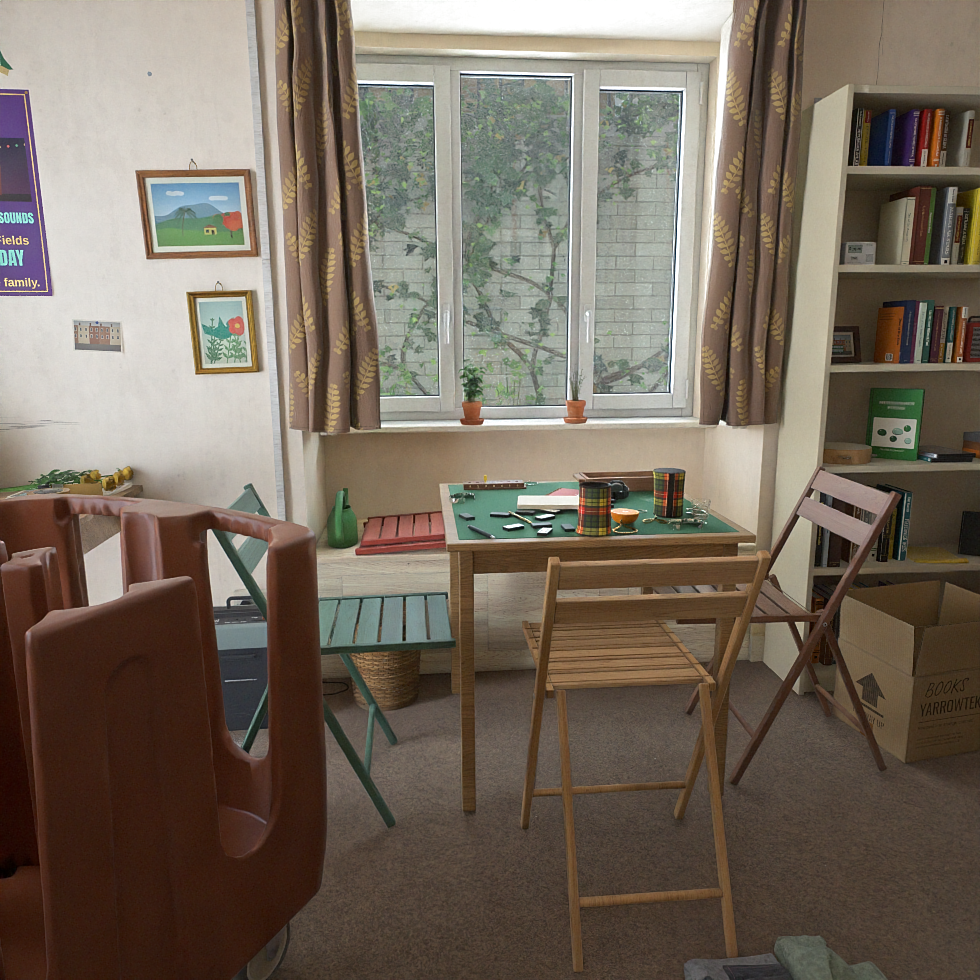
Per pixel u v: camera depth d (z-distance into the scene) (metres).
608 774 2.104
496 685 2.643
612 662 1.709
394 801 1.987
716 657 1.937
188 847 1.120
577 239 3.099
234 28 2.283
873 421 2.574
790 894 1.652
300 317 2.390
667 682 1.625
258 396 2.497
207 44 2.285
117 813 1.010
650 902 1.488
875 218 2.567
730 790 2.028
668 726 2.361
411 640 1.828
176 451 2.508
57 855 0.927
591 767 2.138
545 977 1.442
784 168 2.404
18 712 1.311
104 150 2.315
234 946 1.234
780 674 2.689
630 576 1.387
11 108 2.271
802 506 2.294
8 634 1.283
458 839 1.836
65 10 2.235
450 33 2.832
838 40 2.445
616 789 1.806
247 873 1.243
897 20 2.450
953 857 1.769
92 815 0.966
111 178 2.332
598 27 2.786
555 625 1.926
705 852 1.786
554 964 1.471
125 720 1.006
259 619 2.316
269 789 1.462
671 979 1.436
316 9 2.217
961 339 2.455
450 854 1.783
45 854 0.920
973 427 2.745
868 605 2.241
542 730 2.340
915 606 2.444
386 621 1.962
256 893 1.269
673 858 1.766
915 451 2.509
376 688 2.615
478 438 3.145
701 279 3.151
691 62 3.006
